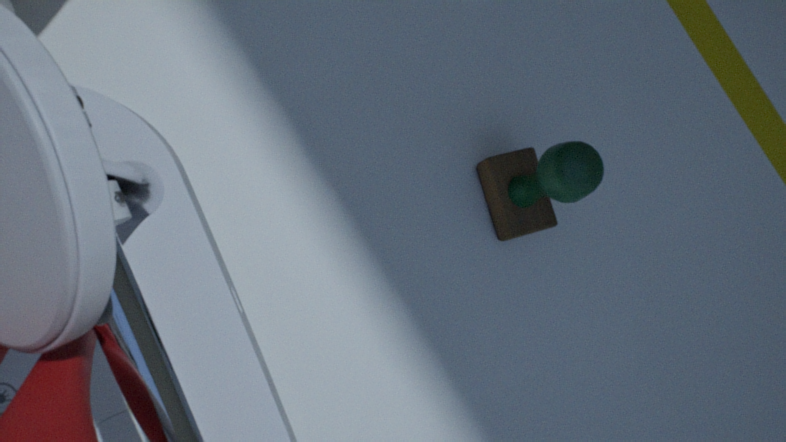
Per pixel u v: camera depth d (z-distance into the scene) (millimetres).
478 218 323
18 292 94
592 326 332
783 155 391
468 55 337
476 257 319
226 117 293
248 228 287
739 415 349
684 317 350
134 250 170
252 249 286
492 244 323
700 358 348
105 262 88
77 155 81
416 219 312
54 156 80
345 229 300
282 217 292
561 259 333
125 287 107
